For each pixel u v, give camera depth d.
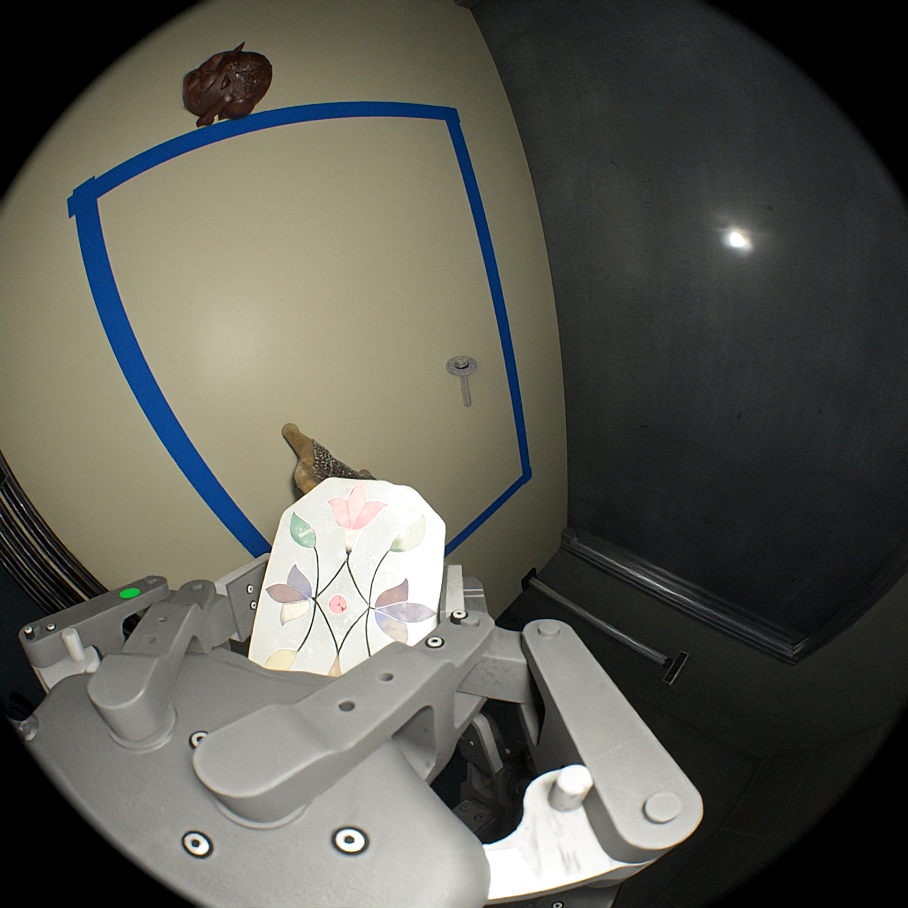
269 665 0.075
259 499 0.301
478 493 0.561
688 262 0.313
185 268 0.177
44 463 0.111
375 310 0.326
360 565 0.098
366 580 0.095
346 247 0.275
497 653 0.061
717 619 0.553
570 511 0.881
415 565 0.098
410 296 0.348
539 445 0.654
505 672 0.058
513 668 0.058
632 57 0.121
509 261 0.433
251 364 0.256
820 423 0.246
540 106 0.279
